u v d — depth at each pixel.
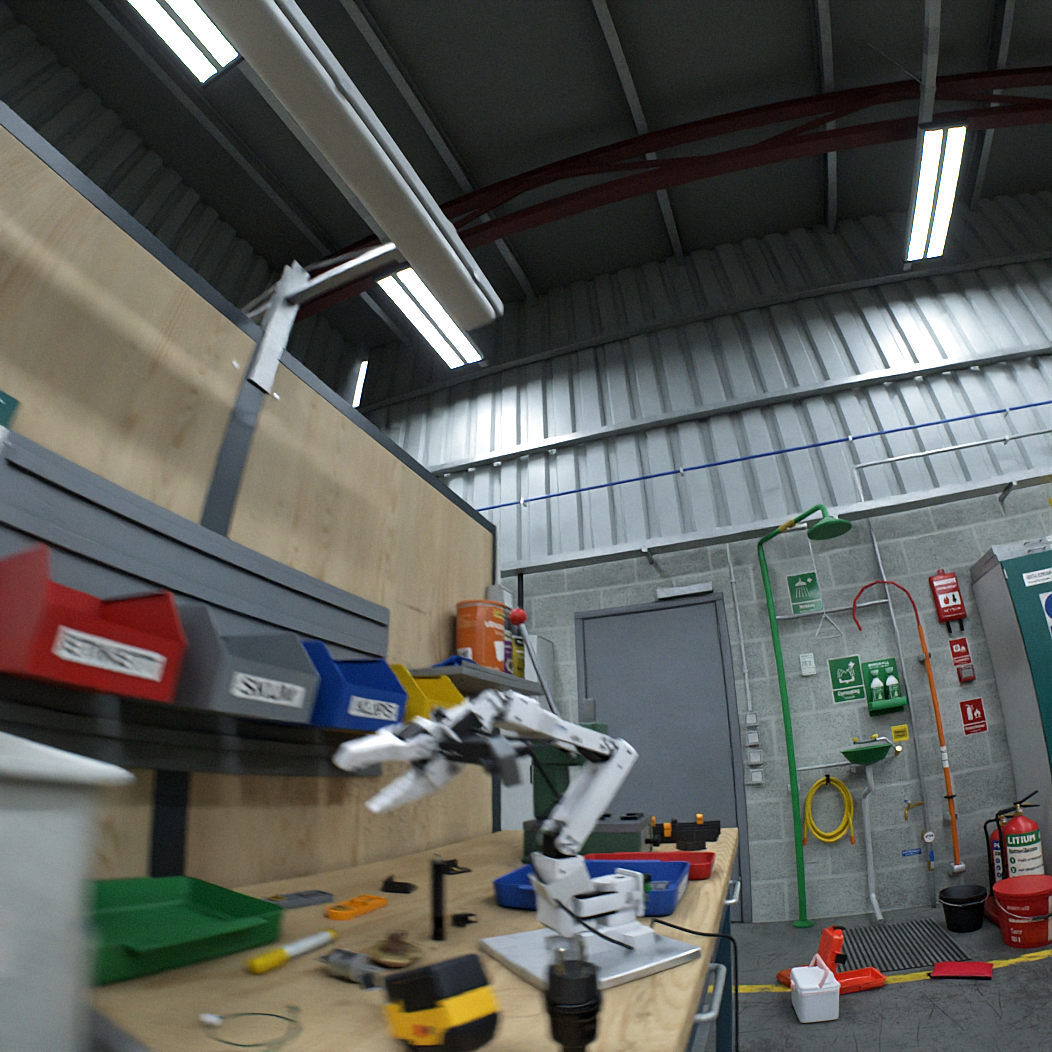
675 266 4.803
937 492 2.787
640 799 2.983
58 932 0.145
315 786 0.859
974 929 1.625
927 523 2.954
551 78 3.271
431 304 3.972
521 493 4.427
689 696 3.144
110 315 0.640
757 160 3.063
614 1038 0.287
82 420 0.591
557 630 3.654
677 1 2.682
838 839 2.389
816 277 4.149
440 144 3.615
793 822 2.590
